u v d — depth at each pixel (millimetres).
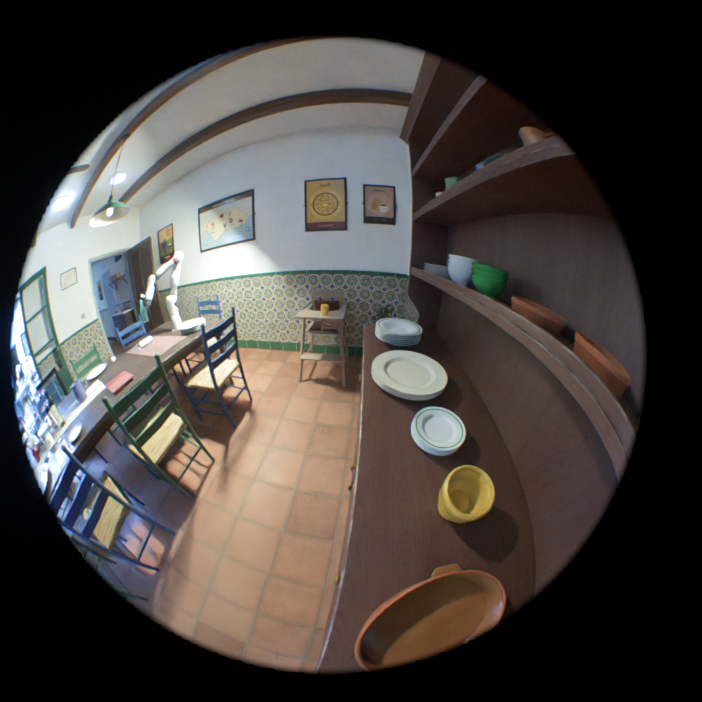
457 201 373
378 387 632
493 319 279
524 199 171
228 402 1753
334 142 1268
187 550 516
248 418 1587
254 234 1945
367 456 409
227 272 2249
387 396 592
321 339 2509
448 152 342
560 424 180
